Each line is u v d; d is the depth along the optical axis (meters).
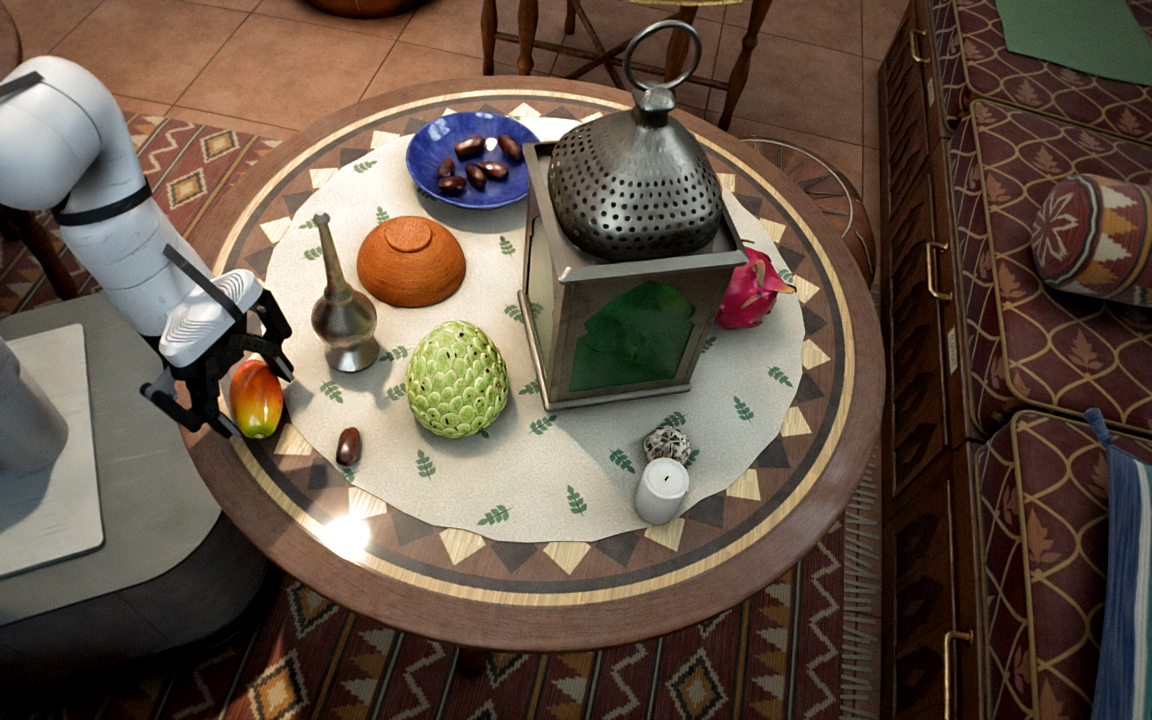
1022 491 0.978
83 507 0.944
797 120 2.025
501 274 0.910
